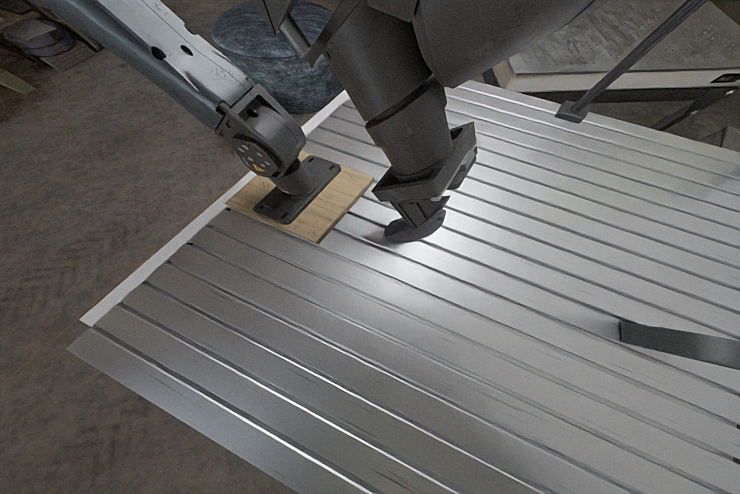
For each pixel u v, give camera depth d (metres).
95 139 1.454
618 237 0.300
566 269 0.284
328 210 0.297
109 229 1.216
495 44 0.069
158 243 1.186
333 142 0.361
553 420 0.226
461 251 0.293
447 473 0.210
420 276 0.280
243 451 0.216
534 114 0.386
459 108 0.391
